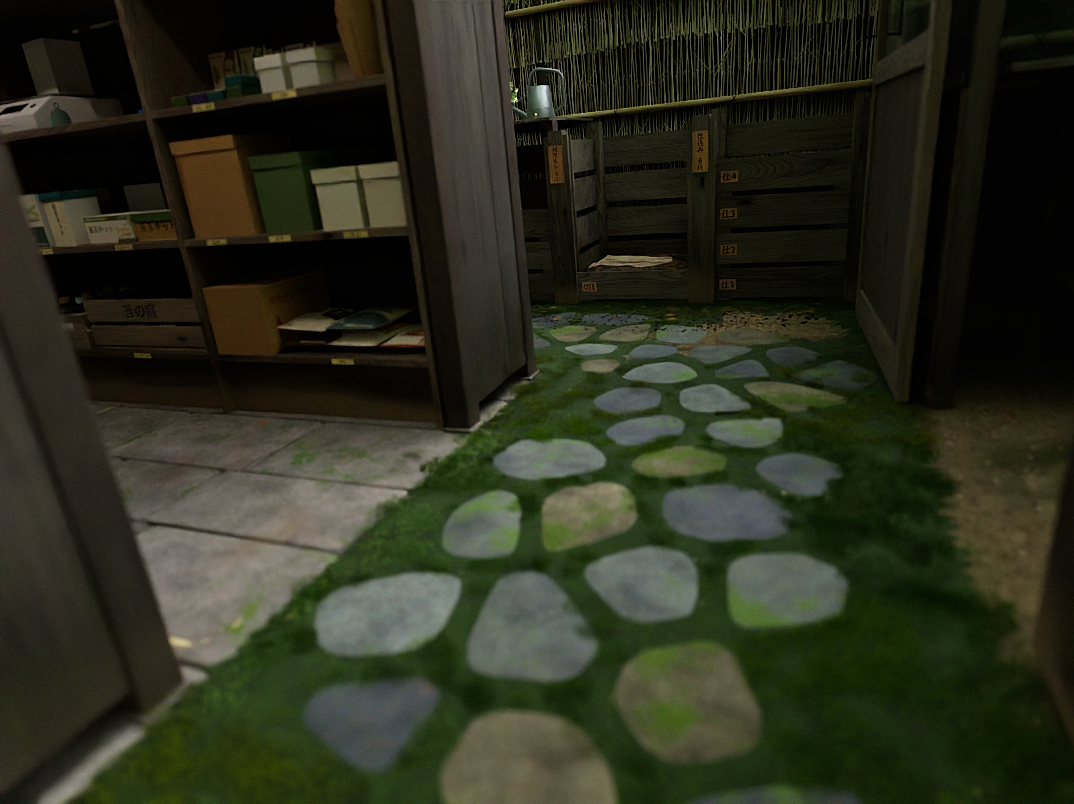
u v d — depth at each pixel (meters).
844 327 2.444
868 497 1.321
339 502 1.511
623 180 3.566
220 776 0.839
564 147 2.958
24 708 0.786
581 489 1.457
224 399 2.142
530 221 3.162
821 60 3.162
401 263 2.279
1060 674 0.782
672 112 3.475
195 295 2.030
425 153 1.581
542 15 3.529
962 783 0.740
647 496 1.405
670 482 1.451
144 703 0.928
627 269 3.202
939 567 1.096
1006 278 2.062
